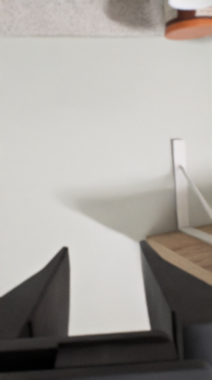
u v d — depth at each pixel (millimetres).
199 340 97
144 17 626
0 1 551
